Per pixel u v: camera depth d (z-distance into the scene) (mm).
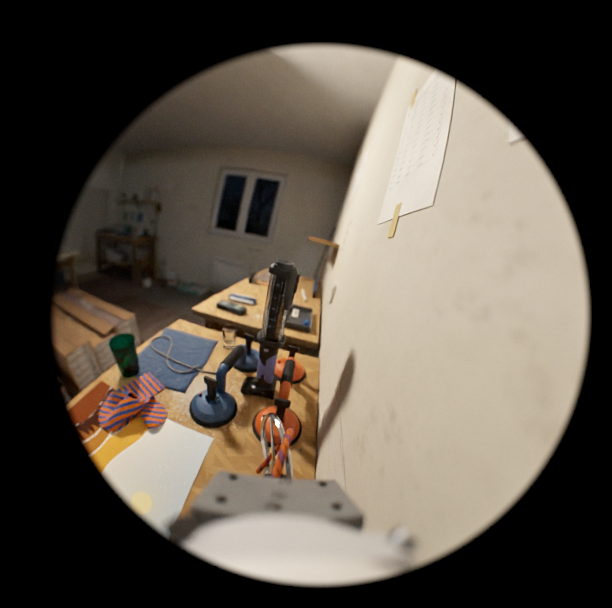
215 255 2856
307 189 2483
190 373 443
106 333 899
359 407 223
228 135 1798
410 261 188
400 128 294
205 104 1060
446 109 120
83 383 647
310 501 82
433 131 153
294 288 363
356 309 370
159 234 2679
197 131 1620
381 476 126
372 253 347
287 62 619
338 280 756
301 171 2377
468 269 101
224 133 1736
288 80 809
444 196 136
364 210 538
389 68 547
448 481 67
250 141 1981
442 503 62
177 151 2119
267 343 395
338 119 1263
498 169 72
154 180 2281
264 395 461
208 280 3018
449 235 126
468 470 60
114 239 2152
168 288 2710
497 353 70
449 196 128
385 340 207
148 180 2265
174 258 2859
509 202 67
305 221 2666
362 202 614
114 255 2366
